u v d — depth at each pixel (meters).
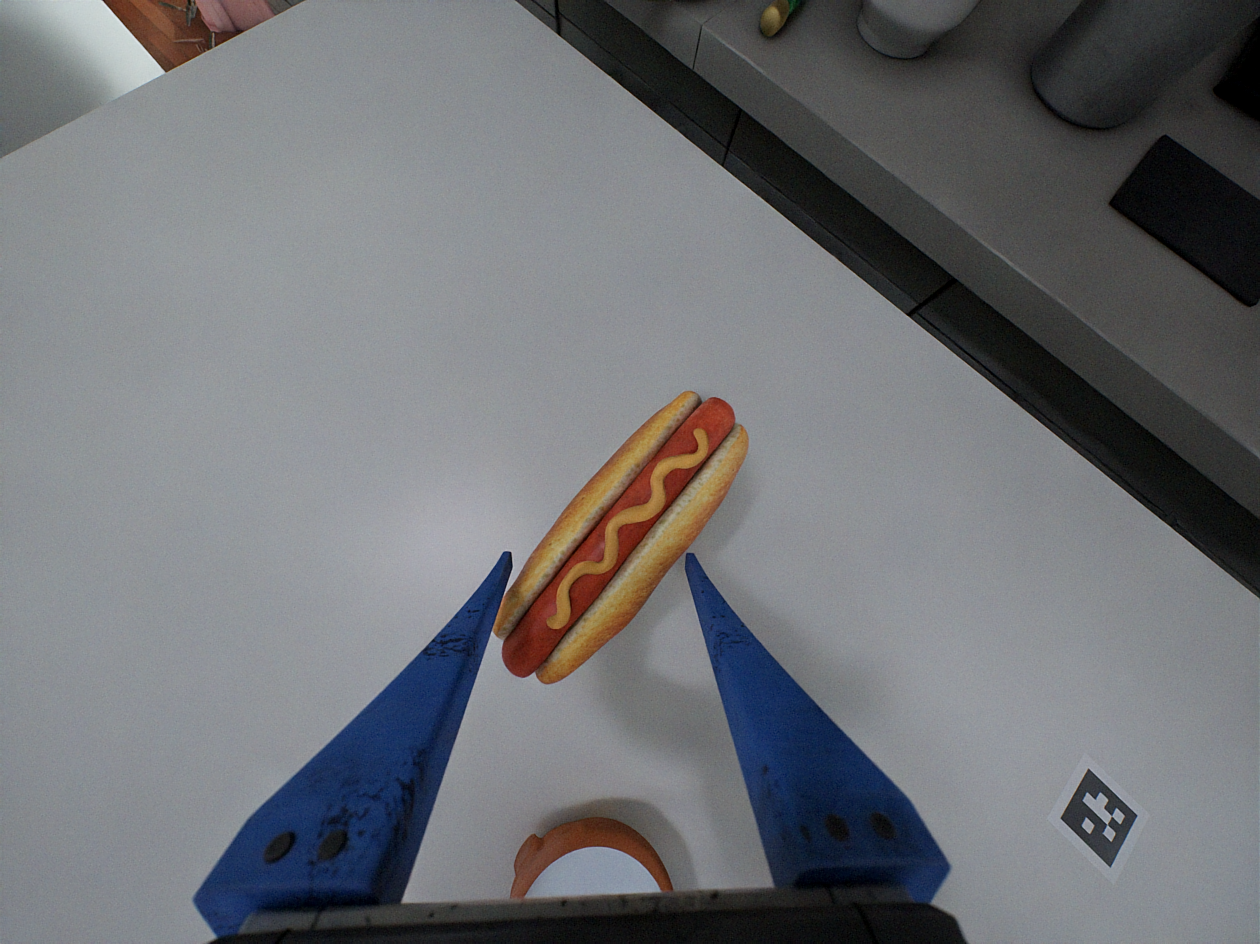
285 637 0.252
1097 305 0.341
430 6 0.382
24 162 0.312
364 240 0.320
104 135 0.323
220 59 0.349
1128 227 0.364
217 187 0.320
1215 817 0.270
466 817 0.238
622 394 0.307
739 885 0.241
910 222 0.375
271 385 0.287
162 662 0.243
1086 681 0.284
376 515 0.273
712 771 0.253
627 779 0.249
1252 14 0.304
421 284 0.315
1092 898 0.254
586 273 0.329
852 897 0.079
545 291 0.322
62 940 0.211
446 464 0.284
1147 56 0.333
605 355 0.313
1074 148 0.382
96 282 0.295
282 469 0.275
